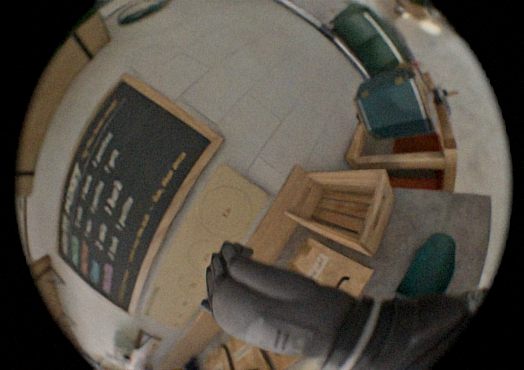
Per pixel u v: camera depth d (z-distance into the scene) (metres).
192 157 0.456
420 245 0.176
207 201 0.485
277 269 0.082
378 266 0.244
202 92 0.458
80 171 0.260
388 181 0.269
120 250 0.348
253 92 0.533
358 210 0.387
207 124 0.478
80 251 0.241
